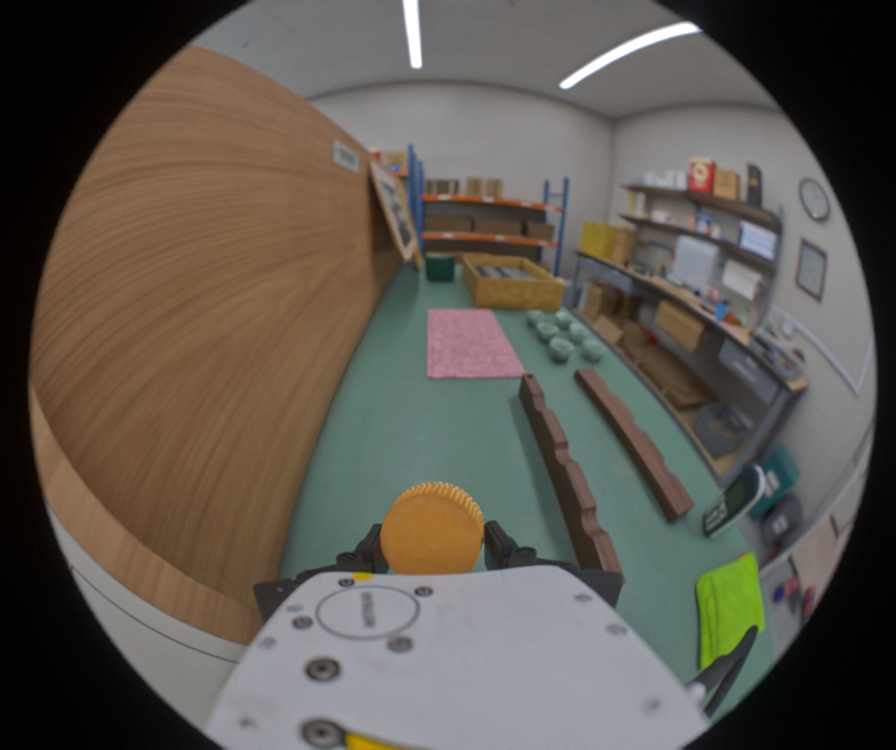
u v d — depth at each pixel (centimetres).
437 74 144.4
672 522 23.1
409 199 211.9
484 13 45.1
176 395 10.5
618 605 16.7
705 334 104.2
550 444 31.2
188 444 11.3
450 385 46.3
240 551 14.2
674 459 31.5
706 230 108.0
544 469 32.1
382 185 61.0
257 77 7.0
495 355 54.3
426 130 198.5
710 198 93.3
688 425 119.4
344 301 47.3
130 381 6.4
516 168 229.6
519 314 75.5
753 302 93.6
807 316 43.2
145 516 5.9
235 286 16.4
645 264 214.9
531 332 65.5
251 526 16.8
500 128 199.4
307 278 30.8
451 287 95.9
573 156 216.0
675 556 19.3
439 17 51.6
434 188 213.3
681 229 131.2
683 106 71.9
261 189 16.5
